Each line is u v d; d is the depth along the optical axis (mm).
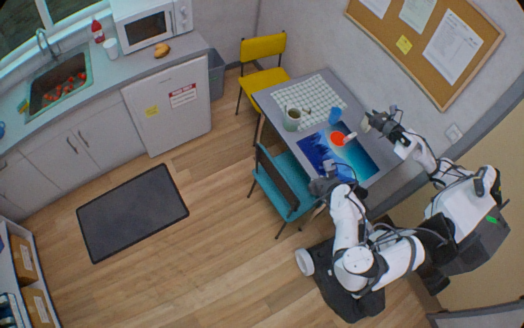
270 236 1937
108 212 1849
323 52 1716
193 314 1620
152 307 1598
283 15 1880
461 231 646
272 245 1909
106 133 1582
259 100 1543
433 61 1007
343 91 1663
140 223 1852
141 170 2045
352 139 1496
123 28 1208
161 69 1399
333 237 1792
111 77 1299
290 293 1763
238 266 1815
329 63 1719
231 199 2030
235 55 2501
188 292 1687
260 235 1932
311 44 1782
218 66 2254
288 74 2233
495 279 1004
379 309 1422
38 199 1569
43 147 1279
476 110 907
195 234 1880
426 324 1683
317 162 1401
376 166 1435
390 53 1217
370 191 1922
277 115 1509
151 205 1925
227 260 1825
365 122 1472
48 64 1322
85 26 1331
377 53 1316
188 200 1987
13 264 1208
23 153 1181
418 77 1136
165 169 2070
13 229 1360
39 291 1324
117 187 1952
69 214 1788
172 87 1570
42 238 1647
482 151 950
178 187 2022
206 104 1903
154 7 1215
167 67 1445
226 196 2036
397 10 1036
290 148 1423
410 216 1609
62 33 1281
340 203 788
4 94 1184
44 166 1394
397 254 611
